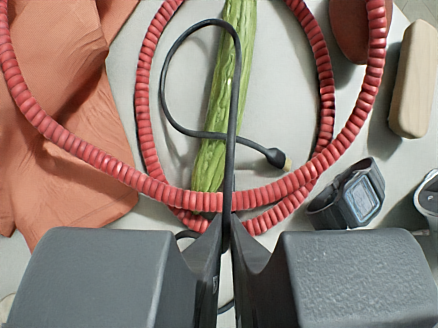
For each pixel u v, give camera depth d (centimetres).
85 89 24.7
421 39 19.7
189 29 23.5
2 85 18.3
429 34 19.6
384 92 23.3
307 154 24.0
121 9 24.6
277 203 24.3
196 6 24.5
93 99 24.7
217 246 10.1
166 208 25.1
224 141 21.3
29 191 24.6
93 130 24.8
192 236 20.2
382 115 23.4
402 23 23.0
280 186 21.5
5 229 24.4
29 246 25.3
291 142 24.1
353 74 23.5
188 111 24.7
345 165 23.7
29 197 24.6
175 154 24.9
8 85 17.1
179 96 24.8
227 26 20.4
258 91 24.2
